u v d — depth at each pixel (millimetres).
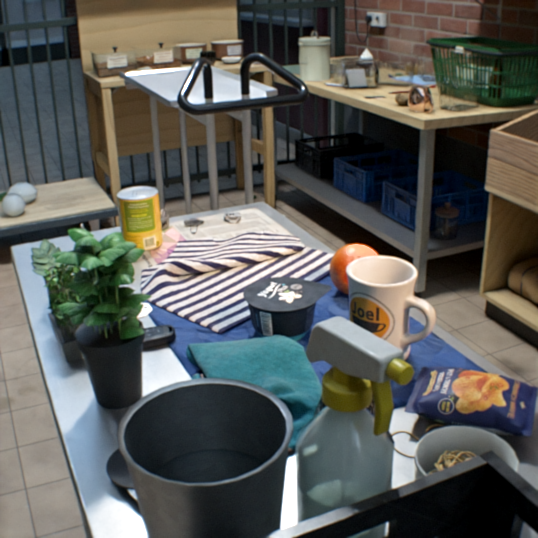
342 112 4365
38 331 989
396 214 3045
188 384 588
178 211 3868
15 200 3189
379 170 3250
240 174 4154
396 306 841
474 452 684
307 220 3677
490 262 2555
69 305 784
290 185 4250
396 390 831
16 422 2097
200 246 1258
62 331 898
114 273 758
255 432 592
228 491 480
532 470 685
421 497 515
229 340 951
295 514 646
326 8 4425
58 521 1704
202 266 1136
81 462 721
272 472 501
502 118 2607
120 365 782
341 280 1032
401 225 3017
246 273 1145
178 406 590
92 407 814
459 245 2794
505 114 2606
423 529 532
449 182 3241
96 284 752
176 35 3723
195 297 1069
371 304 840
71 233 754
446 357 895
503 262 2585
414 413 745
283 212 3802
